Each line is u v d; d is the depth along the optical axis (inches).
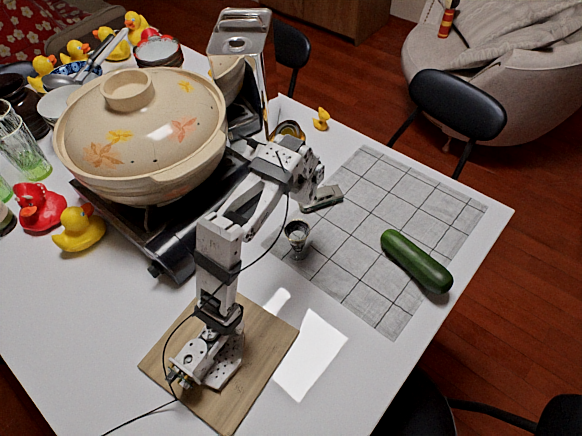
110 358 24.45
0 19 90.13
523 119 55.82
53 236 27.45
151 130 24.02
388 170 32.53
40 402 23.11
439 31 64.65
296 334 24.42
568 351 49.78
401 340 24.23
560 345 50.27
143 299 26.72
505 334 51.43
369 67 87.97
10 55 92.63
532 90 51.18
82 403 22.97
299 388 22.87
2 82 34.61
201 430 21.82
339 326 24.94
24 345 25.21
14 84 34.87
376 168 32.73
